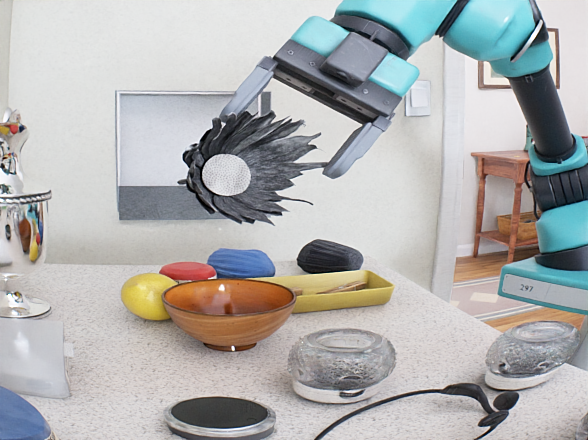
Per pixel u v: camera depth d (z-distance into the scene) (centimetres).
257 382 45.4
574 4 383.8
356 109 47.3
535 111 93.8
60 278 75.4
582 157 100.3
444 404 37.5
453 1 47.4
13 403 26.5
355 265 79.7
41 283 72.2
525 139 372.1
